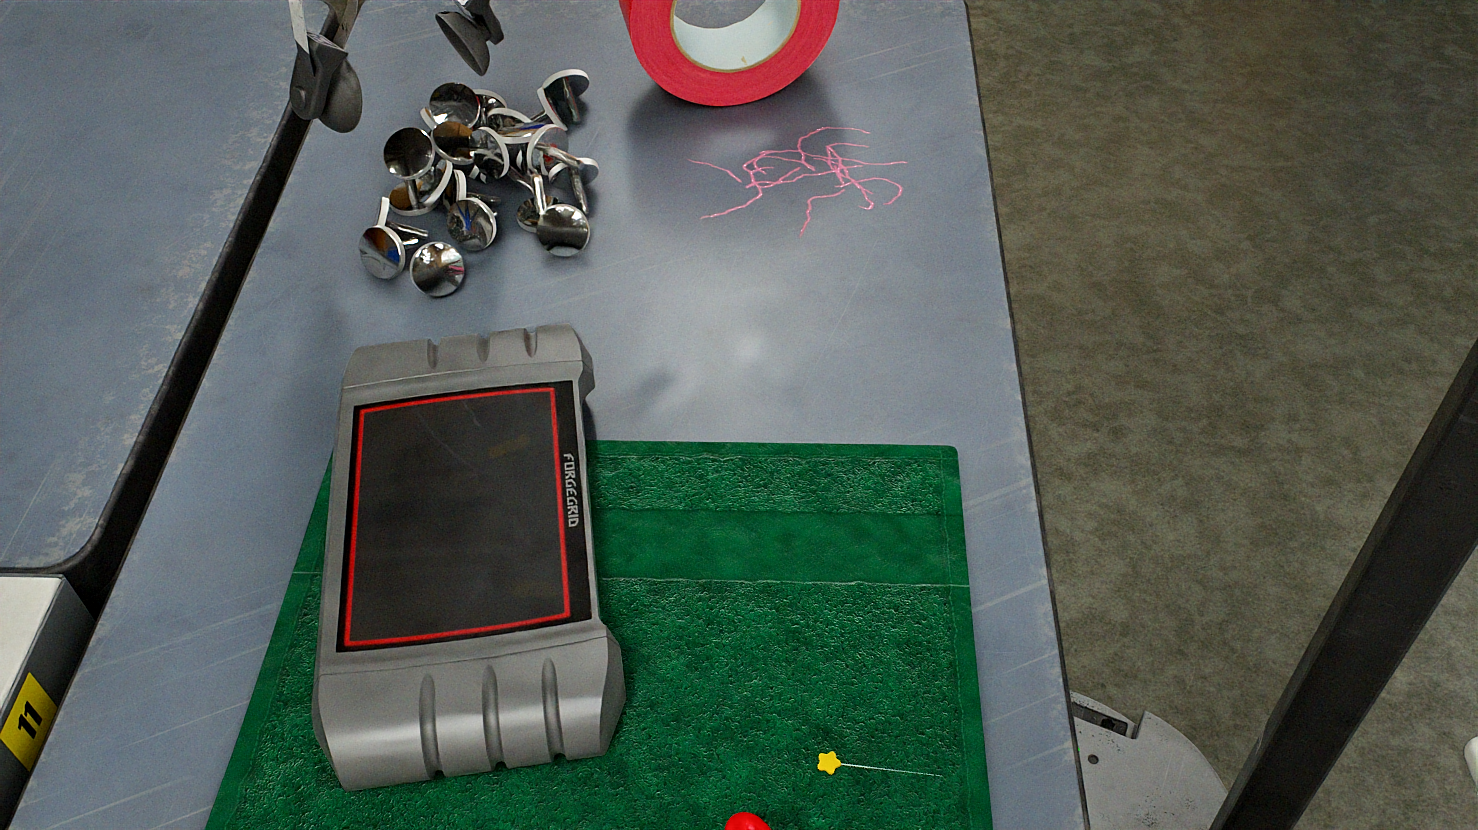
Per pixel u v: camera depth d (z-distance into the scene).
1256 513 1.536
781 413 0.669
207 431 0.672
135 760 0.550
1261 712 1.365
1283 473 1.575
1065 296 1.791
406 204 0.783
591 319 0.719
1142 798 1.137
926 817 0.518
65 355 0.712
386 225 0.756
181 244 0.772
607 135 0.832
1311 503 1.544
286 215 0.787
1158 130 2.032
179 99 0.871
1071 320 1.759
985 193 0.782
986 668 0.567
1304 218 1.883
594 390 0.684
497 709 0.515
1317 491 1.555
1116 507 1.548
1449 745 1.336
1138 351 1.717
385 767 0.510
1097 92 2.103
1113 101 2.086
